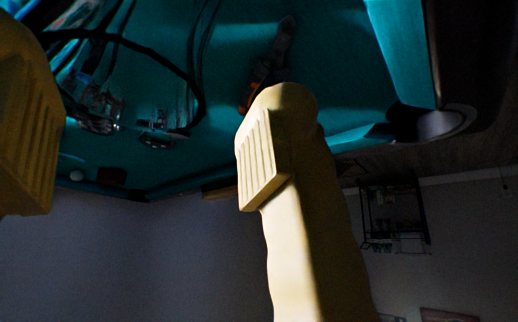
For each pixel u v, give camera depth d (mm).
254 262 3236
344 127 498
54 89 66
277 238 78
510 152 2184
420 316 2591
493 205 2470
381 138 459
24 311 1487
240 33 292
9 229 1501
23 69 53
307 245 65
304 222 68
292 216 71
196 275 2491
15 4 261
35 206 59
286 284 68
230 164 739
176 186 898
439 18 225
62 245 1684
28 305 1505
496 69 287
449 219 2667
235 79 372
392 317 2747
